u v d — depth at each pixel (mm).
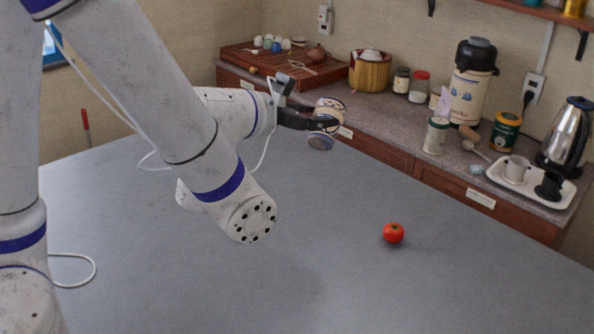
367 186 1397
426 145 1533
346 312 963
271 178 1413
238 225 732
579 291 1015
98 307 932
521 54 1620
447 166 1465
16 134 588
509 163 1383
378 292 1017
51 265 1028
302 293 1007
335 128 1039
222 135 672
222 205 712
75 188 1312
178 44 2342
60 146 2097
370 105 1865
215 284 1018
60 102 2008
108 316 913
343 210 1285
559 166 1416
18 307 560
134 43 507
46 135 2021
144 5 2109
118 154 1497
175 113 581
